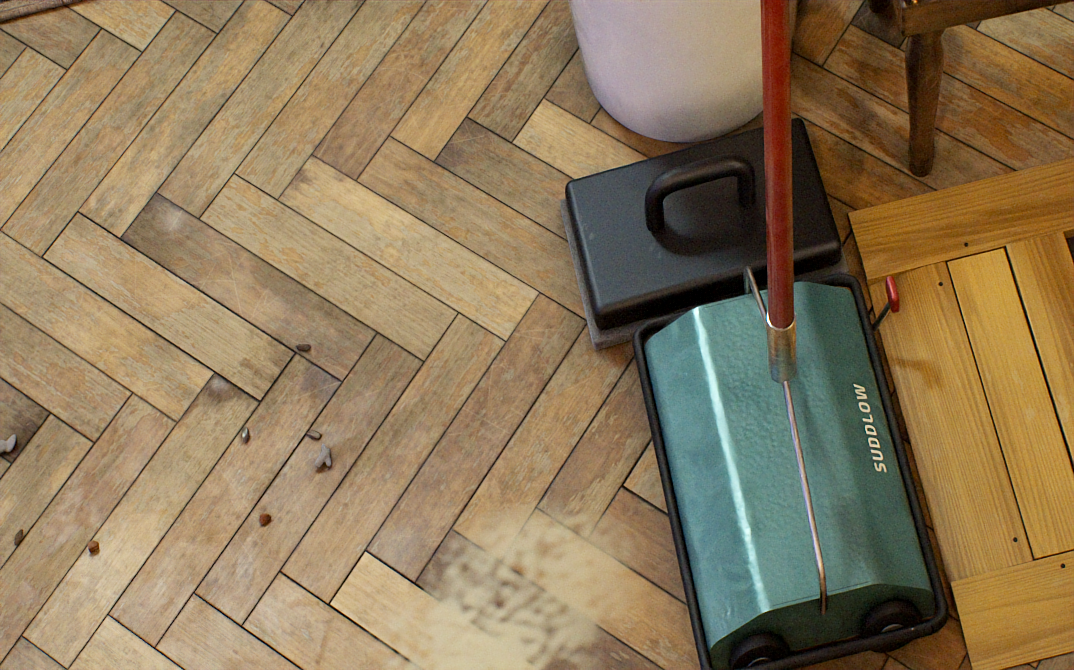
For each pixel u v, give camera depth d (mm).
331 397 2431
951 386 2361
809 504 2172
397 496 2367
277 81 2638
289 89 2631
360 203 2546
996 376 2361
